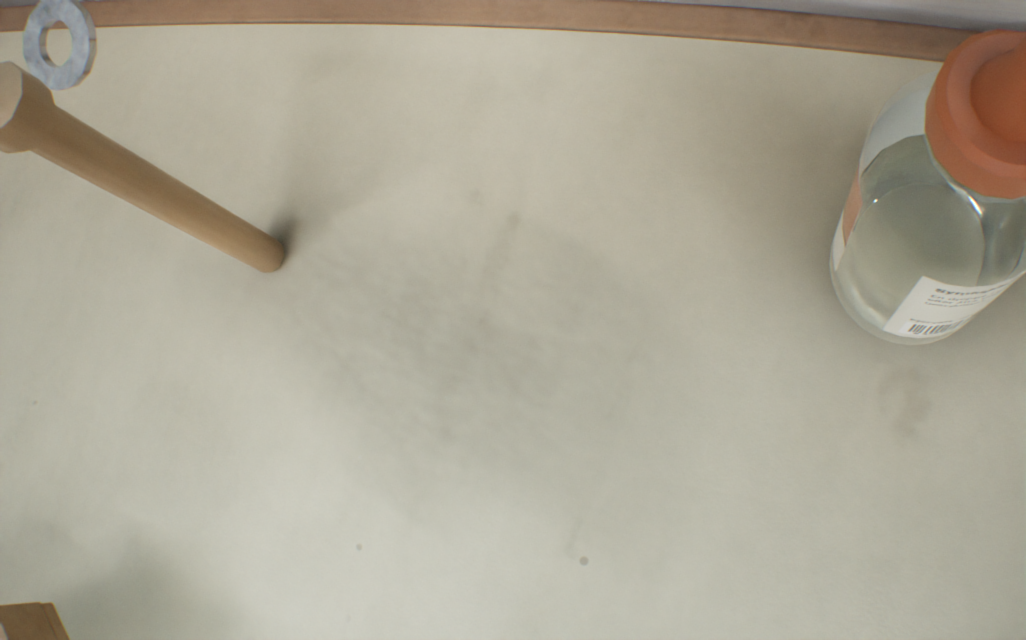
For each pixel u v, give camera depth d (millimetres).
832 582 242
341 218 299
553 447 268
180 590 290
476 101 295
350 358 289
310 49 315
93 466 306
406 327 287
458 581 268
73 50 212
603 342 270
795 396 254
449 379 280
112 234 322
